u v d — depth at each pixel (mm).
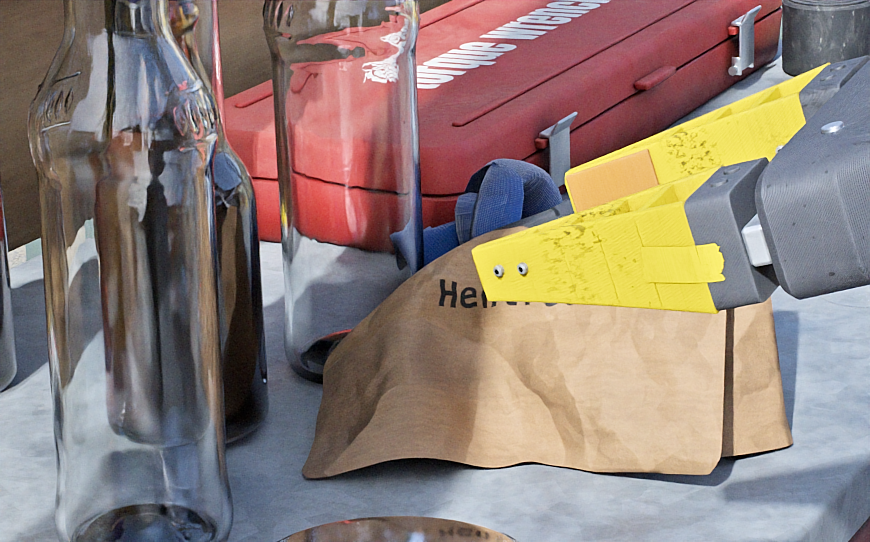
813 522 972
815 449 1040
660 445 997
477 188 1236
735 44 1656
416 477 1027
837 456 1031
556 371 1028
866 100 611
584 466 1022
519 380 1046
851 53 1675
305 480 1029
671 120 1568
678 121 1589
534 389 1038
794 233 577
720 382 1000
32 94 1359
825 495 992
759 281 590
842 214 571
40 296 1285
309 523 985
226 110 1399
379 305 1082
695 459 990
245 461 1052
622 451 1006
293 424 1092
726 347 1031
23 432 1095
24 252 4184
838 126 591
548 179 1208
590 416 1015
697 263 592
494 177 1190
